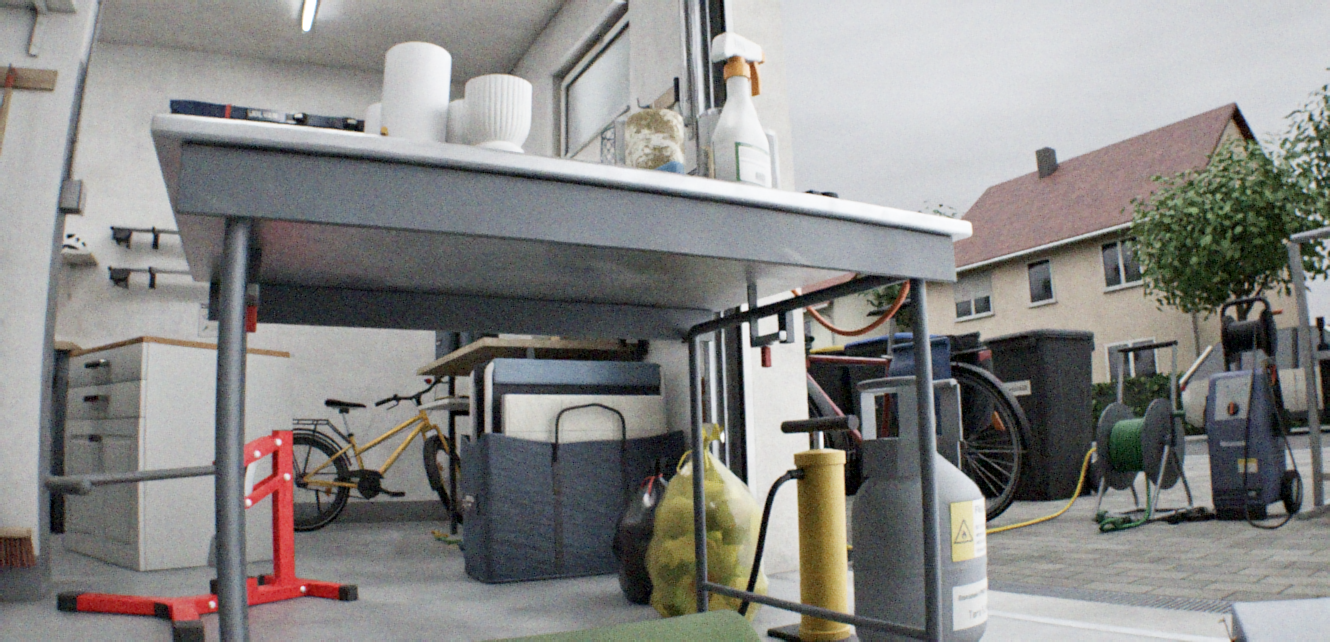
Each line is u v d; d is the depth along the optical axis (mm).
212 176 660
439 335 3700
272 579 2169
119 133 3996
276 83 4482
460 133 898
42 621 1521
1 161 1824
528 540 2463
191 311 4090
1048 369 4208
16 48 1867
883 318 1315
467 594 2215
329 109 4624
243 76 4388
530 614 1943
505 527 2438
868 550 1289
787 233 958
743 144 976
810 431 1649
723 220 916
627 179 849
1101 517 2996
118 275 3800
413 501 4544
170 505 2460
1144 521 2839
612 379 2765
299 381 4333
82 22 1971
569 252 1134
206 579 2280
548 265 1209
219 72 4319
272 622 1746
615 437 2678
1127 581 1854
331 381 4422
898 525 1253
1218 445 2716
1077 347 4344
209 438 2627
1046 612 1641
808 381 3294
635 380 2806
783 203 946
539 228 807
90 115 3921
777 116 2754
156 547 2391
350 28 4230
